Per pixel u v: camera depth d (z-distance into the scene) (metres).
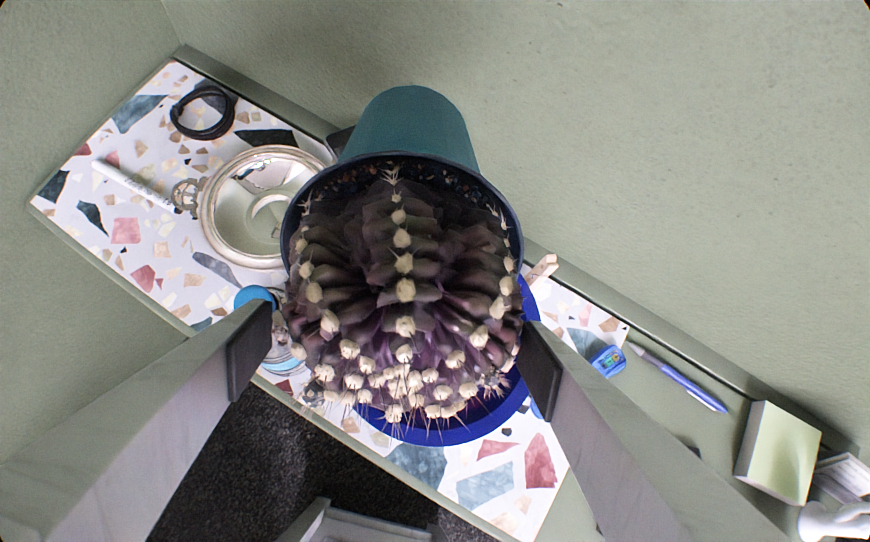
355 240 0.120
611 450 0.081
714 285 0.401
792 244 0.310
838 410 0.441
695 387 0.464
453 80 0.369
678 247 0.388
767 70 0.224
